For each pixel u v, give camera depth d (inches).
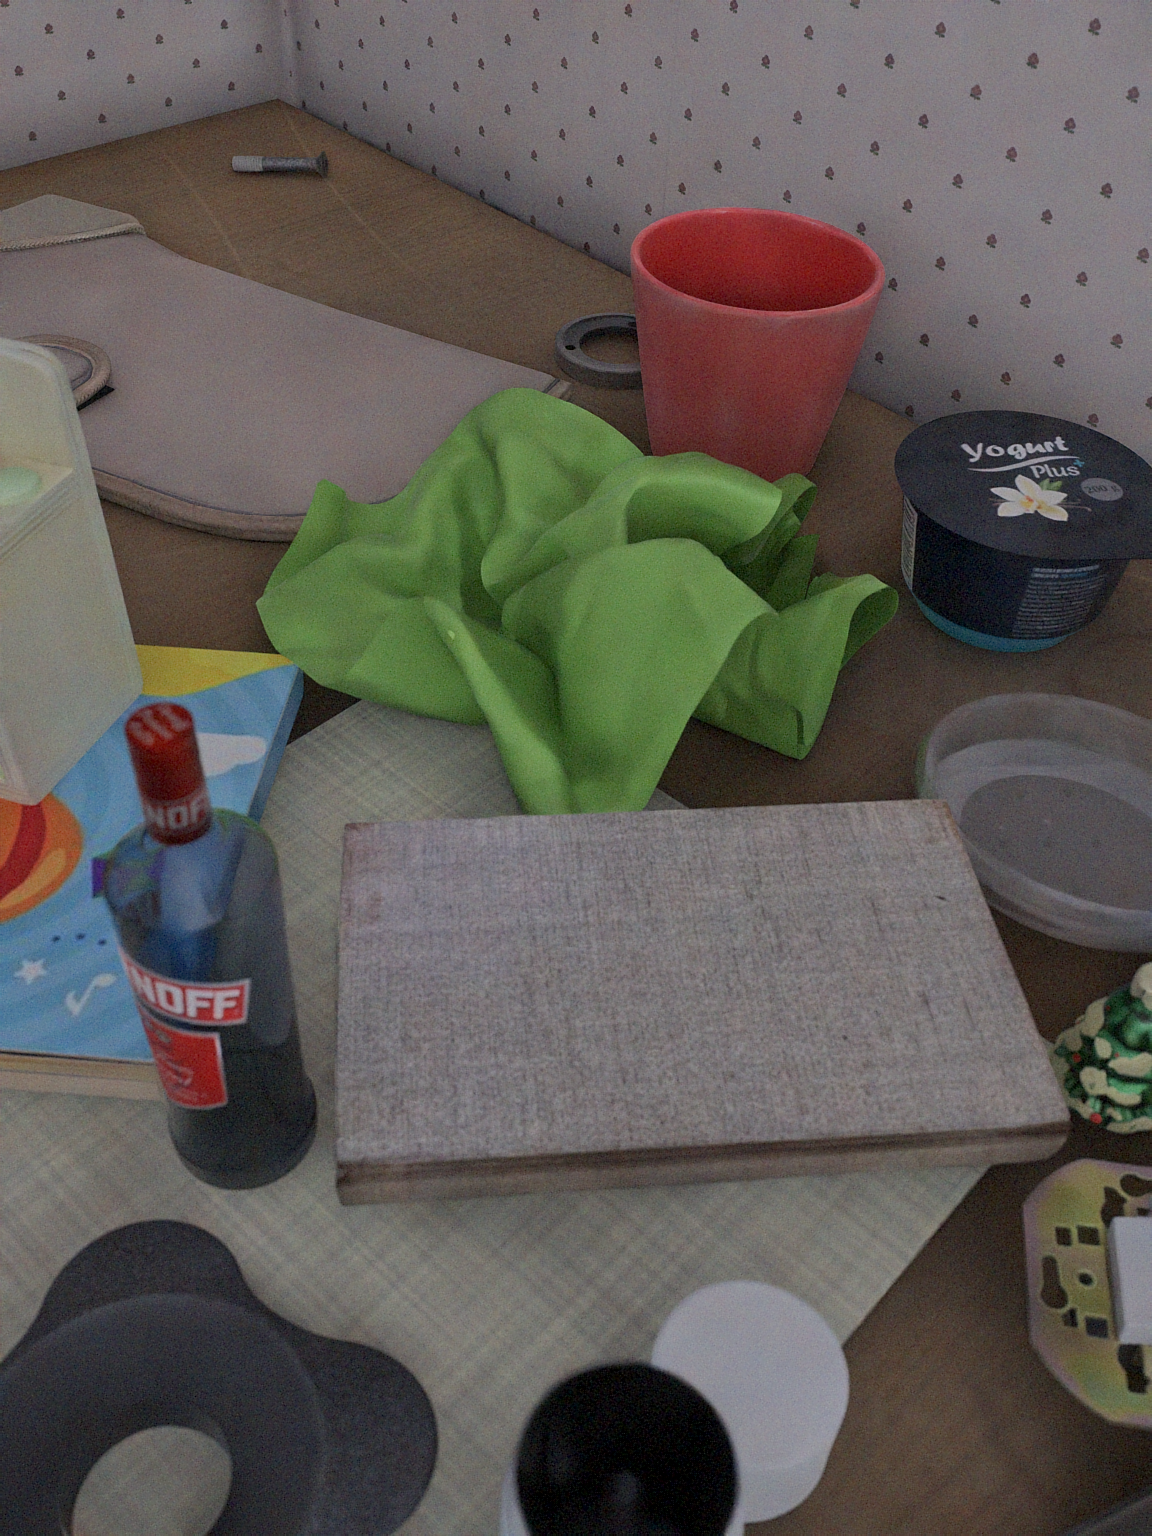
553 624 20.68
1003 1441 14.52
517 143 34.66
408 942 16.65
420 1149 14.74
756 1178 15.51
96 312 29.78
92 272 31.02
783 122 28.68
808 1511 13.98
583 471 23.93
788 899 17.32
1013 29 24.33
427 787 20.61
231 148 37.19
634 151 31.98
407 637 20.07
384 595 22.64
